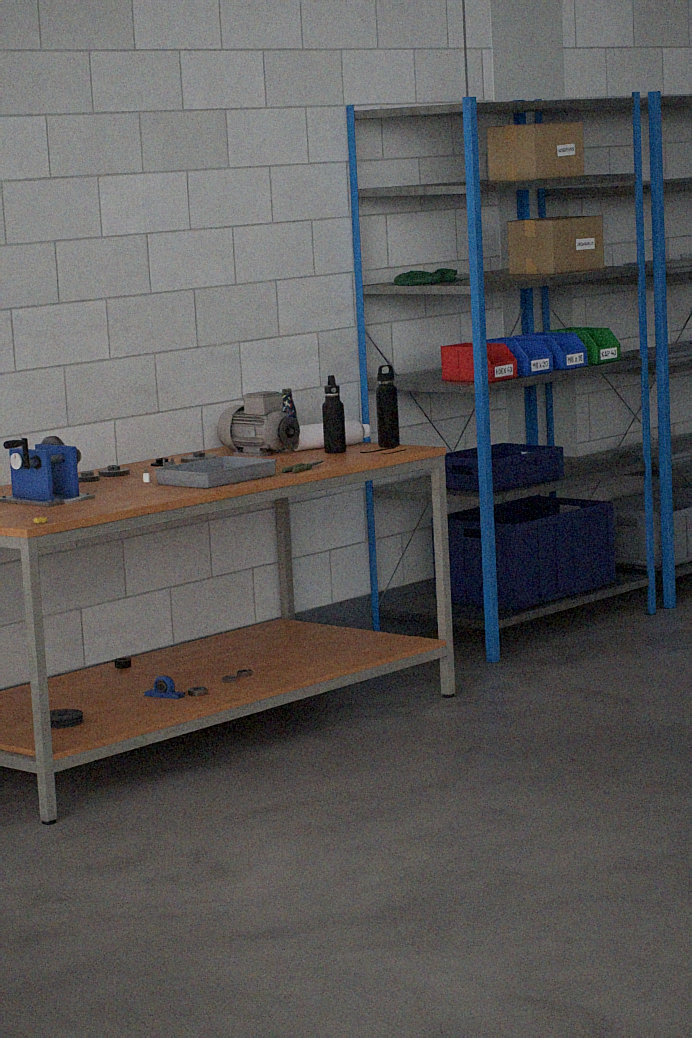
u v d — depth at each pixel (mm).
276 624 8259
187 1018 5072
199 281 7983
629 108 9644
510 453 8808
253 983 5264
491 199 9106
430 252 8860
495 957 5351
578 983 5160
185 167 7900
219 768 7129
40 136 7430
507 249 9195
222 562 8153
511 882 5886
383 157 8630
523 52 9187
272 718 7725
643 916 5580
